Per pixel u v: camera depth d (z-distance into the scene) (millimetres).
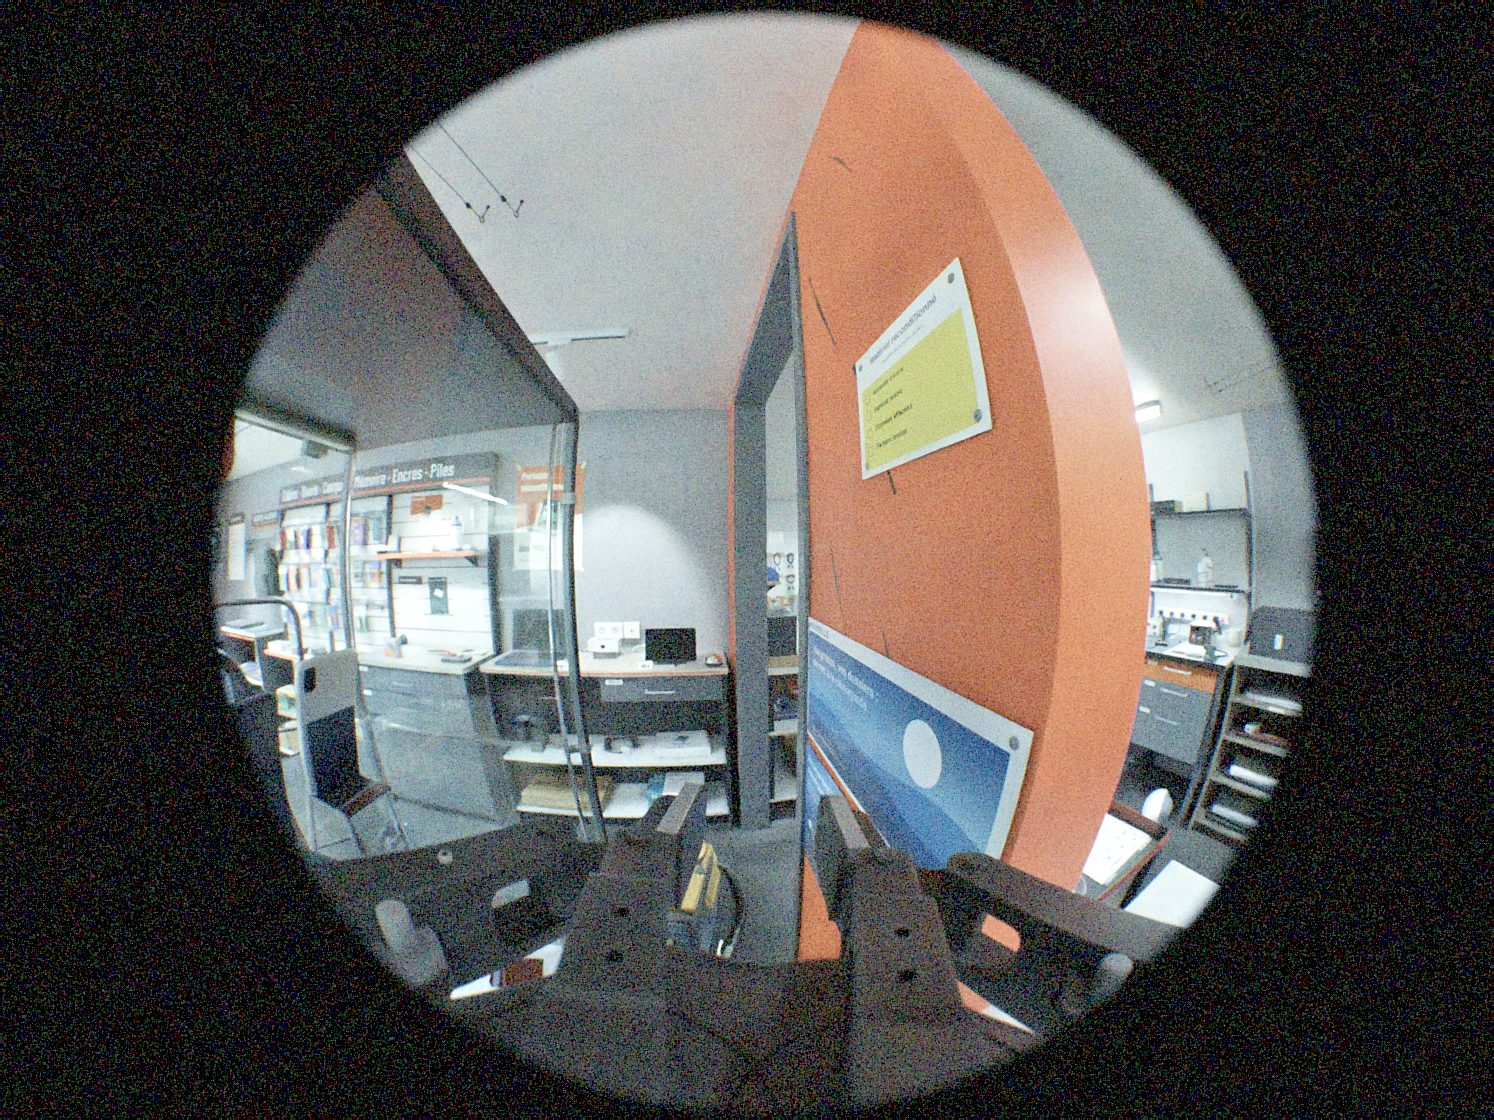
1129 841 419
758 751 1645
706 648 1980
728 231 711
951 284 207
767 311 910
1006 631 197
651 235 698
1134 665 177
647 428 1902
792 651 1715
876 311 329
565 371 1098
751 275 894
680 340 1241
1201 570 1198
